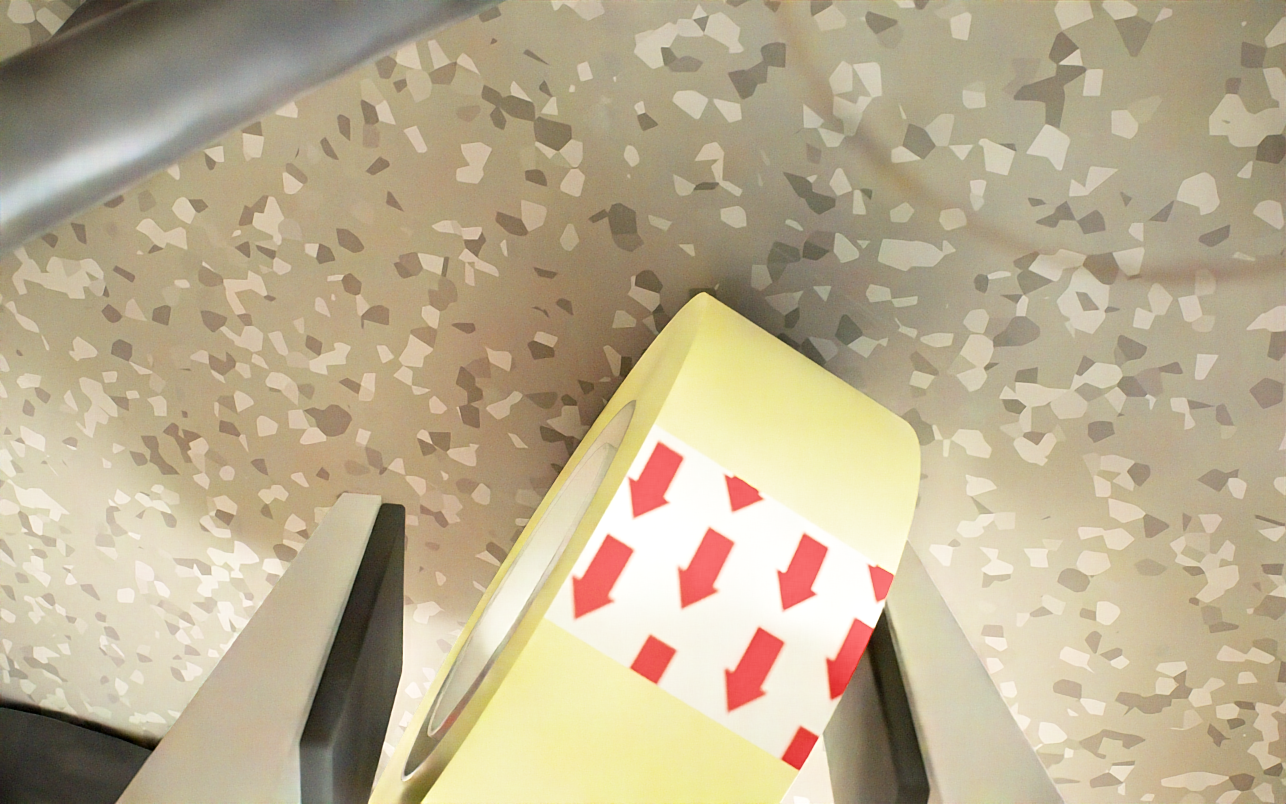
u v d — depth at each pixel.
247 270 0.146
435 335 0.144
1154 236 0.118
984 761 0.093
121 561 0.178
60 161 0.058
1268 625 0.136
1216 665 0.141
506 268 0.137
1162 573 0.136
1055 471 0.133
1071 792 0.156
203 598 0.177
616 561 0.095
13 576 0.186
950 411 0.133
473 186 0.133
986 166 0.119
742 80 0.120
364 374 0.150
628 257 0.133
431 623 0.168
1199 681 0.142
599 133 0.127
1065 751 0.153
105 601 0.183
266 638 0.099
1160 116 0.112
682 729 0.094
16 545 0.182
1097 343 0.125
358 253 0.141
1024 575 0.141
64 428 0.167
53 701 0.200
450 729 0.105
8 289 0.157
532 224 0.134
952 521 0.140
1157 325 0.122
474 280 0.139
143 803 0.082
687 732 0.094
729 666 0.095
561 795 0.095
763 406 0.104
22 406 0.167
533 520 0.144
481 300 0.140
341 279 0.144
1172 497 0.131
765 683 0.095
